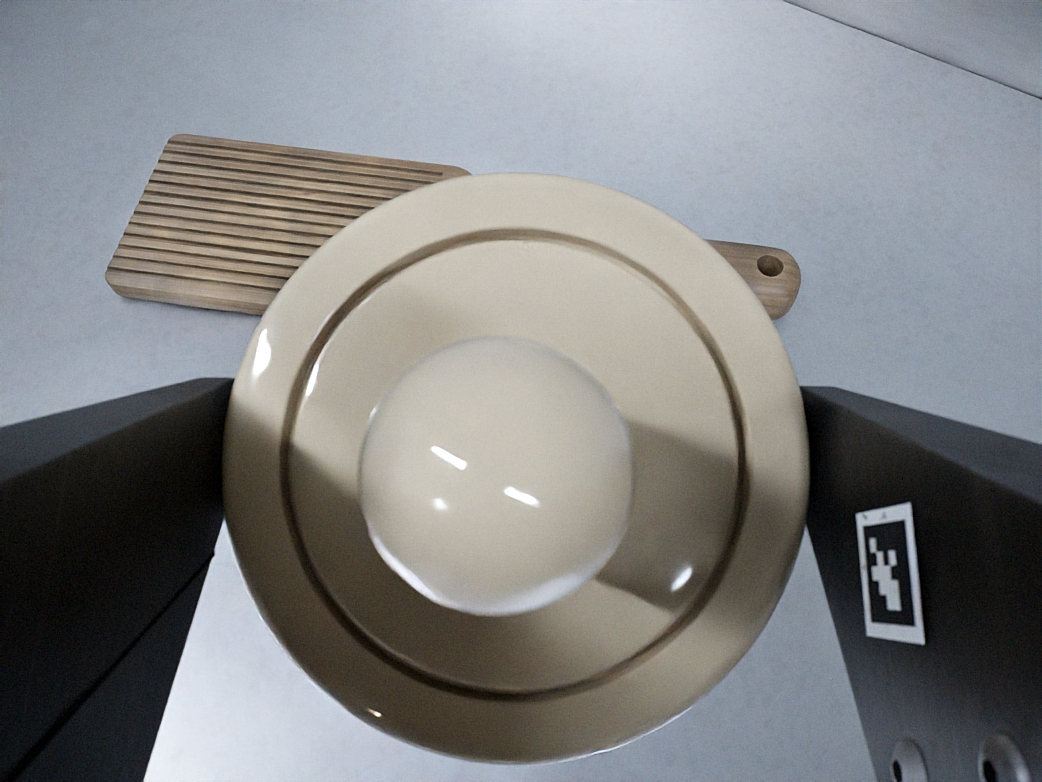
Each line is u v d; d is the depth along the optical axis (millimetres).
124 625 86
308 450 111
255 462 112
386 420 59
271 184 306
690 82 352
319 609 110
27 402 272
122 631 86
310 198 302
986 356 290
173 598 98
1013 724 67
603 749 109
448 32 363
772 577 109
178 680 232
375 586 110
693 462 110
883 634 91
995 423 278
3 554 66
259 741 226
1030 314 299
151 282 284
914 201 323
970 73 359
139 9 364
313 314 113
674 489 110
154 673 94
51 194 314
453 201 114
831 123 342
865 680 96
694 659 109
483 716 109
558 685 109
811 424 115
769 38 366
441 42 359
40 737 71
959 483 76
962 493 76
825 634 243
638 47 361
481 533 55
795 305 299
